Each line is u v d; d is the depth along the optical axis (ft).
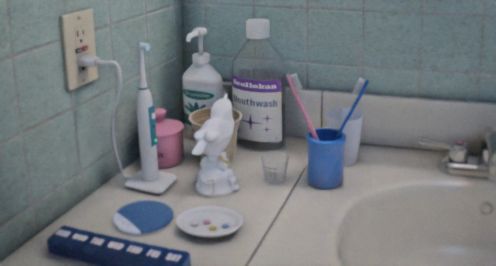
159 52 3.191
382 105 3.055
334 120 2.798
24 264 1.914
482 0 2.838
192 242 2.127
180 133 2.876
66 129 2.361
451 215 2.587
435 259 2.524
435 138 2.979
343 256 2.219
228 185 2.561
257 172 2.791
